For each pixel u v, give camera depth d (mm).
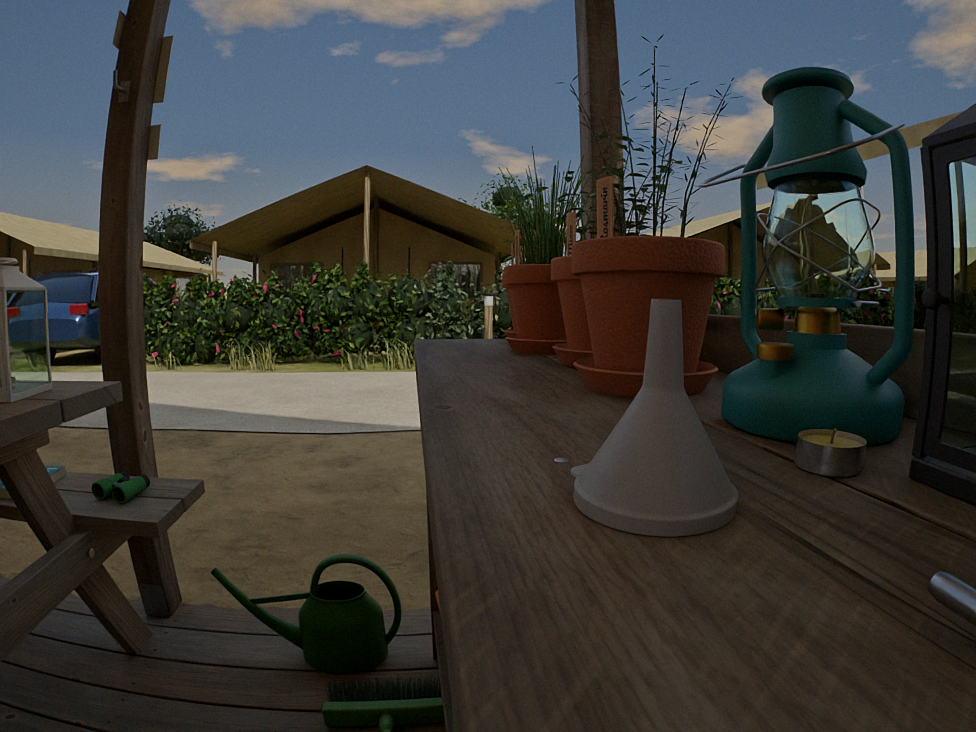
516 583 137
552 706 87
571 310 615
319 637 996
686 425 178
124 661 901
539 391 453
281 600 1032
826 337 282
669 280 399
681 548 154
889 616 97
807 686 81
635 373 408
